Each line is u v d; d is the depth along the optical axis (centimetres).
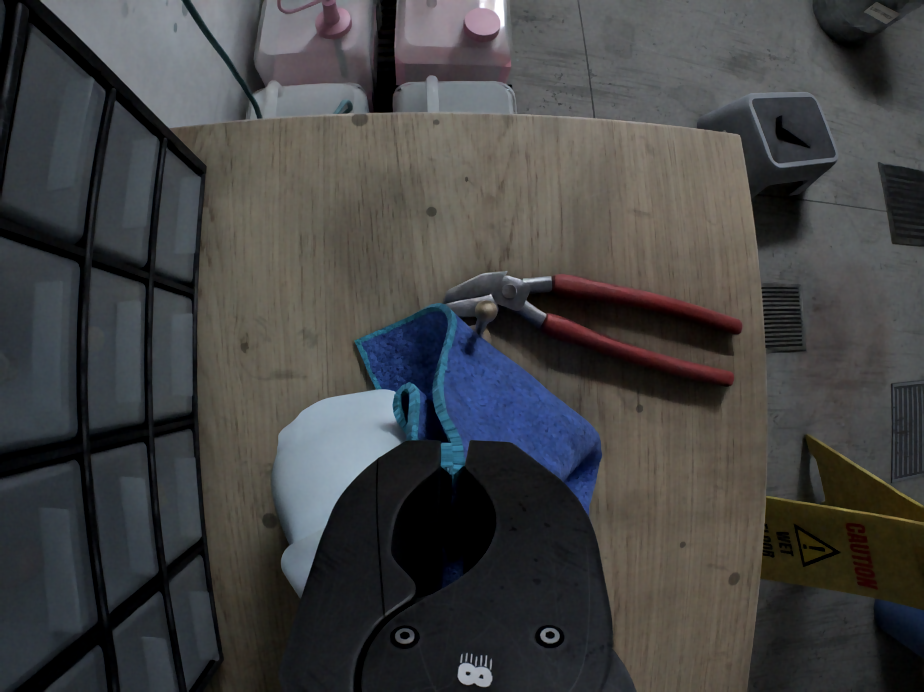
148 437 28.6
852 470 108.3
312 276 38.1
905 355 141.9
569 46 138.7
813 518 102.0
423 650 8.7
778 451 134.4
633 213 40.7
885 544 84.8
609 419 39.1
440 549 16.8
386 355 37.6
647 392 39.6
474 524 15.1
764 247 139.0
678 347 40.1
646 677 37.7
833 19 144.1
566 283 38.0
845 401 137.9
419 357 37.5
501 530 12.0
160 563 27.9
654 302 38.7
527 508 12.9
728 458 39.8
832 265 141.1
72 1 39.2
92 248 22.6
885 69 152.1
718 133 42.2
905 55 154.0
